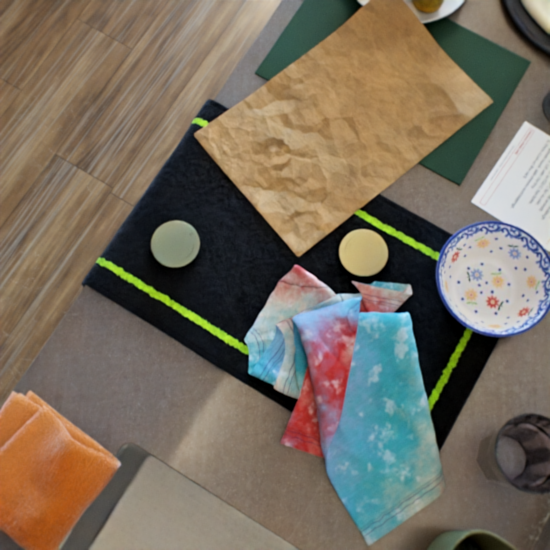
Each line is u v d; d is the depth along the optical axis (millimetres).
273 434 1007
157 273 1060
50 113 2129
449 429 1006
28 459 974
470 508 984
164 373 1028
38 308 1982
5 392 1924
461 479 993
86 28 2201
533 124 1128
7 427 991
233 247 1071
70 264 2014
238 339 1036
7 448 978
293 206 1086
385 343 1013
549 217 1088
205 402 1018
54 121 2122
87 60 2173
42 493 955
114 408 1015
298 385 1007
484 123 1126
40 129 2116
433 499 977
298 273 1047
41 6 2219
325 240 1074
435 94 1137
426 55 1152
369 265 1054
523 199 1095
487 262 1056
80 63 2171
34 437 983
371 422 1003
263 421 1012
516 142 1119
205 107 1129
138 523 1187
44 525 941
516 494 989
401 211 1086
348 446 995
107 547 1177
